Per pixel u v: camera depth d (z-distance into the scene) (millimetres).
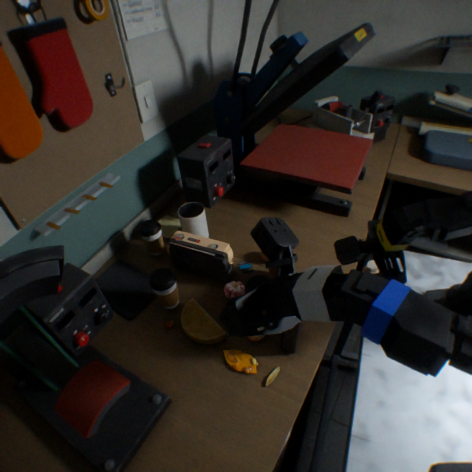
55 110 629
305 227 973
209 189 920
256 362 670
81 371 477
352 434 571
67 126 662
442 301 689
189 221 895
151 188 1062
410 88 1344
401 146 1298
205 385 649
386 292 288
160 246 929
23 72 569
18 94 542
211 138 953
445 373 628
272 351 689
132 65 815
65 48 589
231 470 523
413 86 1332
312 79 714
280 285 372
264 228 374
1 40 520
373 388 631
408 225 487
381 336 278
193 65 1033
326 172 937
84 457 535
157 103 951
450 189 1059
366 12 1242
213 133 1284
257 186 1105
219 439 565
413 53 1250
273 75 908
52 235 775
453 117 1324
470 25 1110
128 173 946
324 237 932
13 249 688
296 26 1424
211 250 791
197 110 1140
